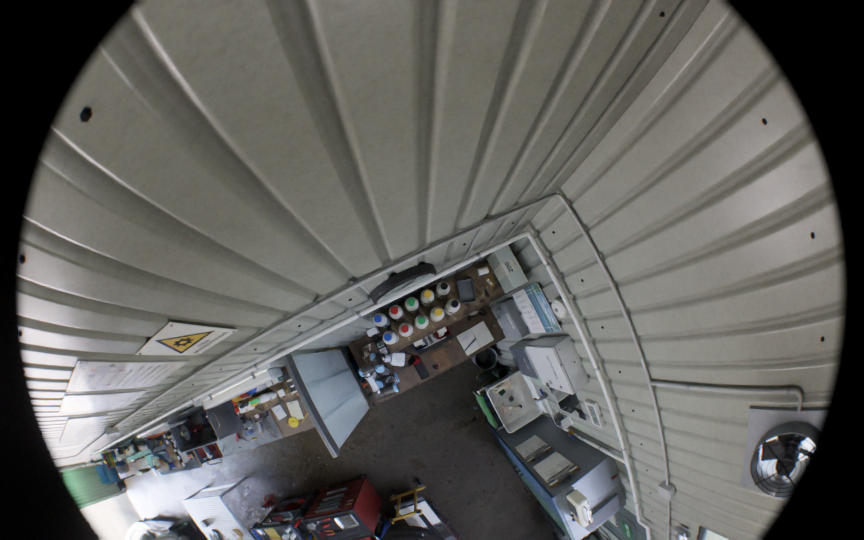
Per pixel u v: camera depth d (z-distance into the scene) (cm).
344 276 68.3
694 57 14.5
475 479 264.3
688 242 41.9
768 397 18.9
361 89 19.3
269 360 93.9
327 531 168.8
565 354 118.9
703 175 30.0
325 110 20.7
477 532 245.6
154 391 56.7
